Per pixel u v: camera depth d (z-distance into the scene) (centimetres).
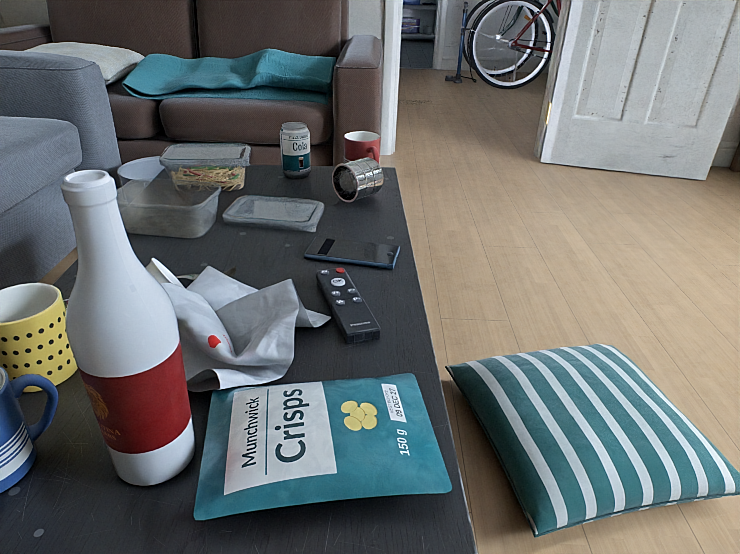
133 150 187.3
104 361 40.0
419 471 46.6
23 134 140.9
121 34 214.9
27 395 57.8
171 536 44.0
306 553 43.0
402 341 68.0
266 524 45.2
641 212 217.1
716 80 230.9
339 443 47.2
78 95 157.4
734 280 169.8
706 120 239.2
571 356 115.4
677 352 136.2
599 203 224.5
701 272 173.9
